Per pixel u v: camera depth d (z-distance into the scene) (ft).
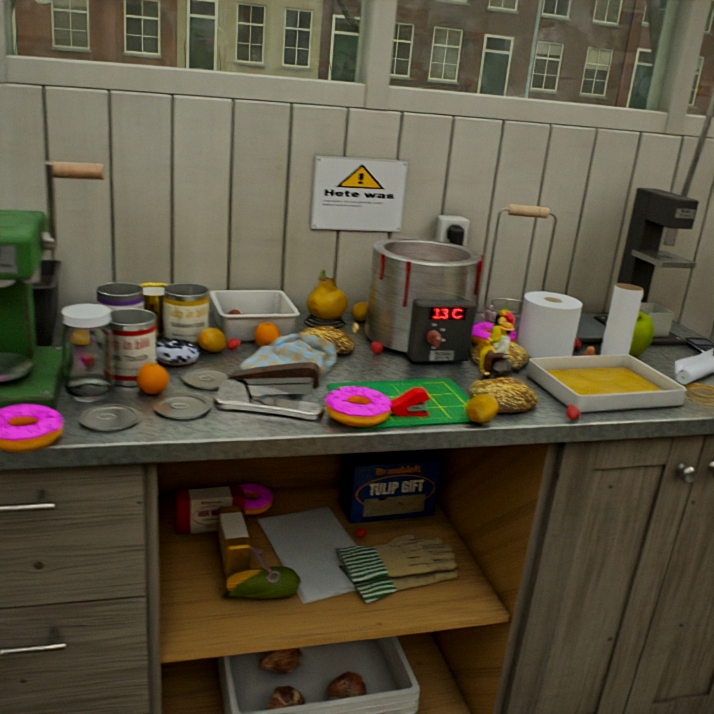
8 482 3.511
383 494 5.636
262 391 3.913
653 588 4.945
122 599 3.916
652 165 5.890
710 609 5.225
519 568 4.706
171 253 5.230
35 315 4.385
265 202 5.222
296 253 5.417
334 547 5.332
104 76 4.676
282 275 5.498
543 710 5.165
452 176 5.501
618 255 6.119
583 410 4.274
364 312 5.405
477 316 5.866
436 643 6.104
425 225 5.589
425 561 5.143
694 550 4.911
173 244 5.172
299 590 4.872
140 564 3.863
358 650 5.934
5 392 3.666
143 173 4.939
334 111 5.110
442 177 5.483
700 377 4.943
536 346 5.059
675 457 4.550
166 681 5.484
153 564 3.955
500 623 4.972
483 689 5.239
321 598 4.817
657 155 5.868
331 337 4.786
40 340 4.459
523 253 5.888
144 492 3.784
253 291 5.295
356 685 5.320
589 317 5.894
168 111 4.835
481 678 5.269
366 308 5.415
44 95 4.655
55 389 3.765
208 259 5.267
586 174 5.772
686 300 6.469
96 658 4.012
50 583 3.769
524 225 5.799
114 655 4.035
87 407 3.812
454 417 4.064
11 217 3.758
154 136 4.870
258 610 4.664
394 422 3.942
